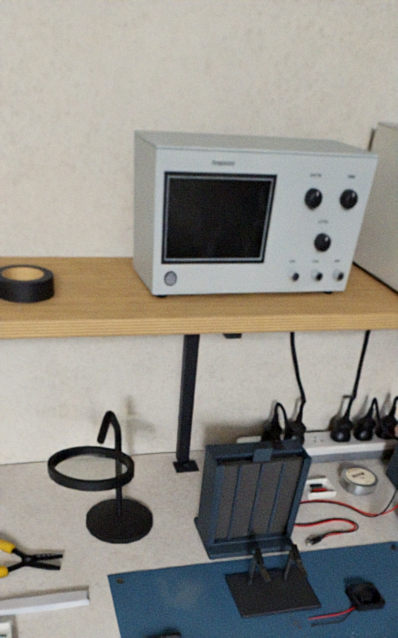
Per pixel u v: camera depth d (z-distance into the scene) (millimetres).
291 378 925
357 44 638
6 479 872
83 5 564
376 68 658
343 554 796
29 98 604
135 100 627
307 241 612
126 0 569
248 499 743
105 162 660
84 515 821
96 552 766
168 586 726
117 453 604
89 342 805
